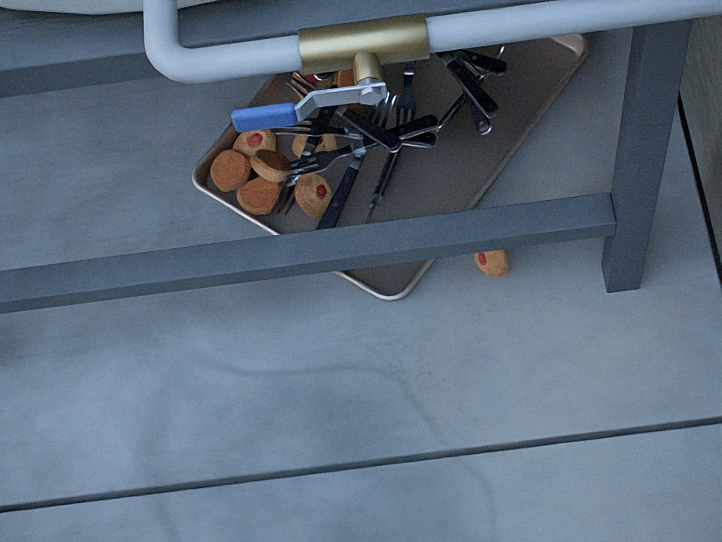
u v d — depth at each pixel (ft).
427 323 5.391
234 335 5.437
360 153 5.631
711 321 5.297
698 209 5.515
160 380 5.377
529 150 5.701
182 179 5.777
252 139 5.753
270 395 5.311
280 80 5.904
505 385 5.250
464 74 5.691
